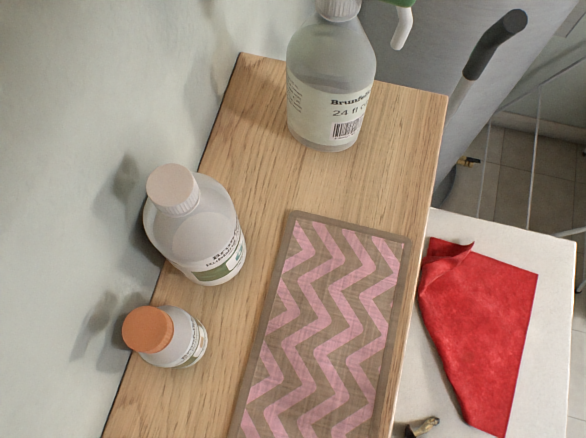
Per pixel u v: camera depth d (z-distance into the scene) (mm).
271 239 468
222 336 437
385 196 483
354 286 448
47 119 235
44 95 229
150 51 327
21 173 226
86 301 323
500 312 831
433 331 817
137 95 324
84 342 336
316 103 415
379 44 1032
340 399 414
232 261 408
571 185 1894
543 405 785
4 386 254
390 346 429
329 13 328
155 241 342
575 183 1897
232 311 444
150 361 358
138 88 323
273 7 664
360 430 406
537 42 937
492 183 1899
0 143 208
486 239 883
